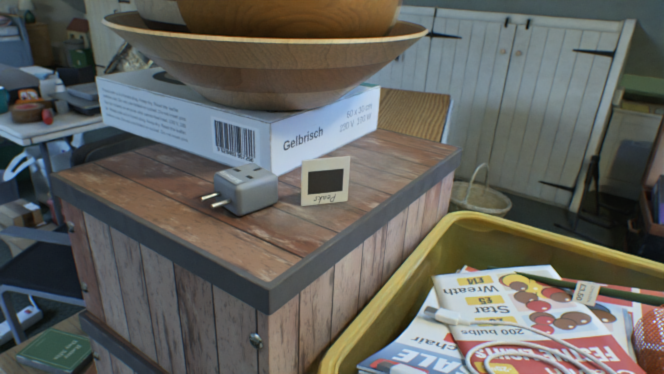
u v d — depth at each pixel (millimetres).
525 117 2821
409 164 573
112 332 547
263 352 372
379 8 456
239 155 526
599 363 388
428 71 3090
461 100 3022
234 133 519
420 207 574
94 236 494
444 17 2930
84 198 468
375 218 455
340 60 429
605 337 428
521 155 2910
